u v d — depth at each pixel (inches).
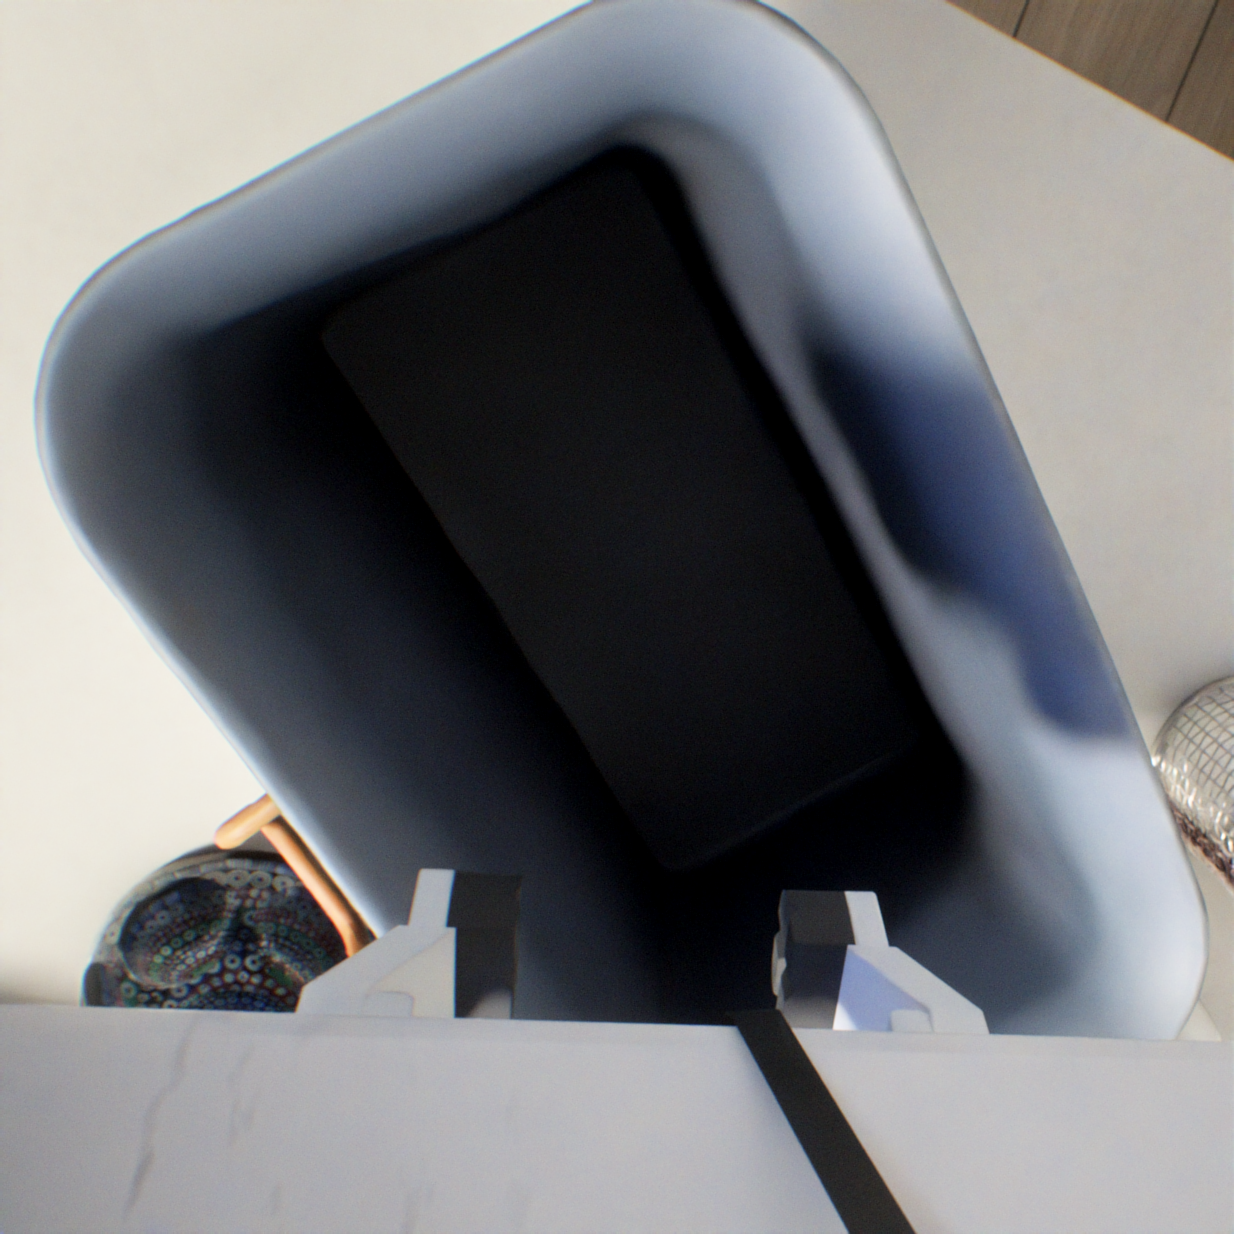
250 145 12.86
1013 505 10.29
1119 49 41.92
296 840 11.71
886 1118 7.26
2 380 13.07
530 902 11.73
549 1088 7.01
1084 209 14.96
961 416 9.99
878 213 9.29
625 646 15.35
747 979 14.69
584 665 15.31
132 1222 5.96
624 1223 6.42
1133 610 16.90
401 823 10.39
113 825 14.85
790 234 9.94
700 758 16.07
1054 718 11.39
